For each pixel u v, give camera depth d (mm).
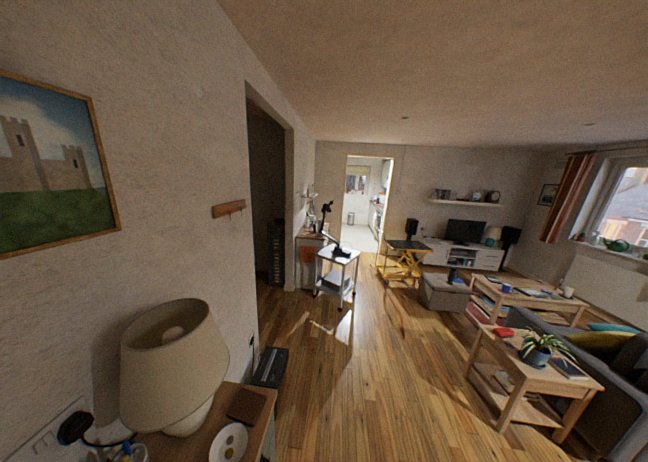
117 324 524
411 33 907
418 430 1340
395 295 2890
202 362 504
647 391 1084
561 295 2364
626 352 1190
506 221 3943
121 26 478
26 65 343
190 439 583
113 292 508
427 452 1234
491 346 1472
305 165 3030
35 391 385
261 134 2702
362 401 1492
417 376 1711
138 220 557
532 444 1305
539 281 2662
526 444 1303
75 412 440
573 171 2897
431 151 3729
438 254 3794
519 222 3921
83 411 450
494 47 963
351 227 6636
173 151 653
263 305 2491
